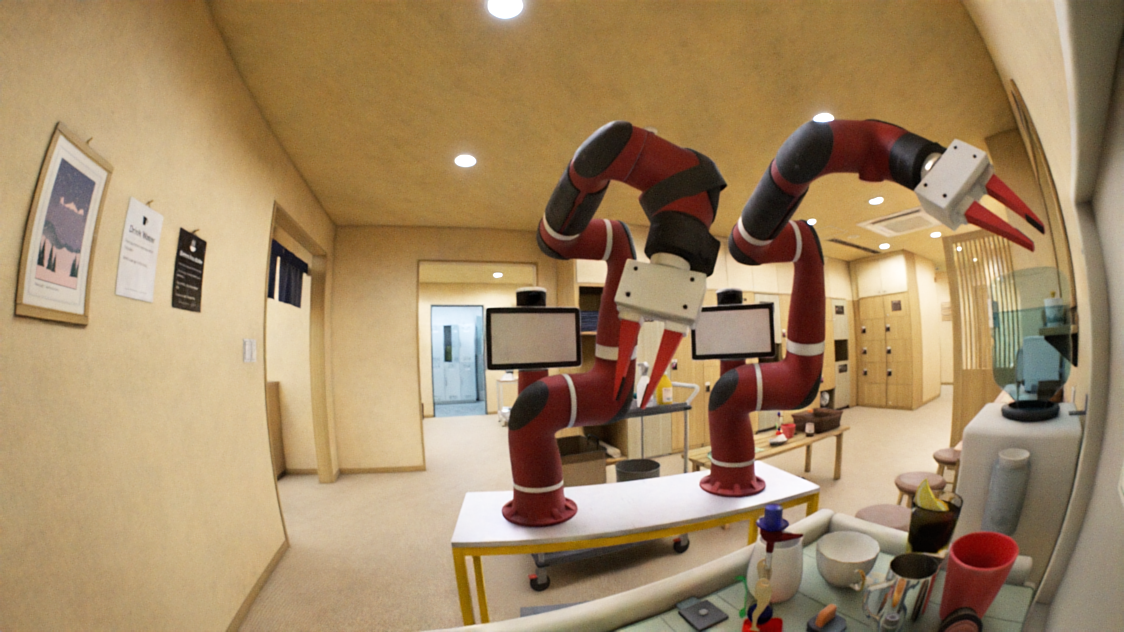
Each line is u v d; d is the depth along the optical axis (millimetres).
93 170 358
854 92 1429
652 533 848
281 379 2994
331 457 2933
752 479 1001
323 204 2726
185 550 740
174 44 527
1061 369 774
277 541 1559
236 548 1114
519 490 926
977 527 404
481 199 3029
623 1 1094
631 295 484
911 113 1445
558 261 3966
